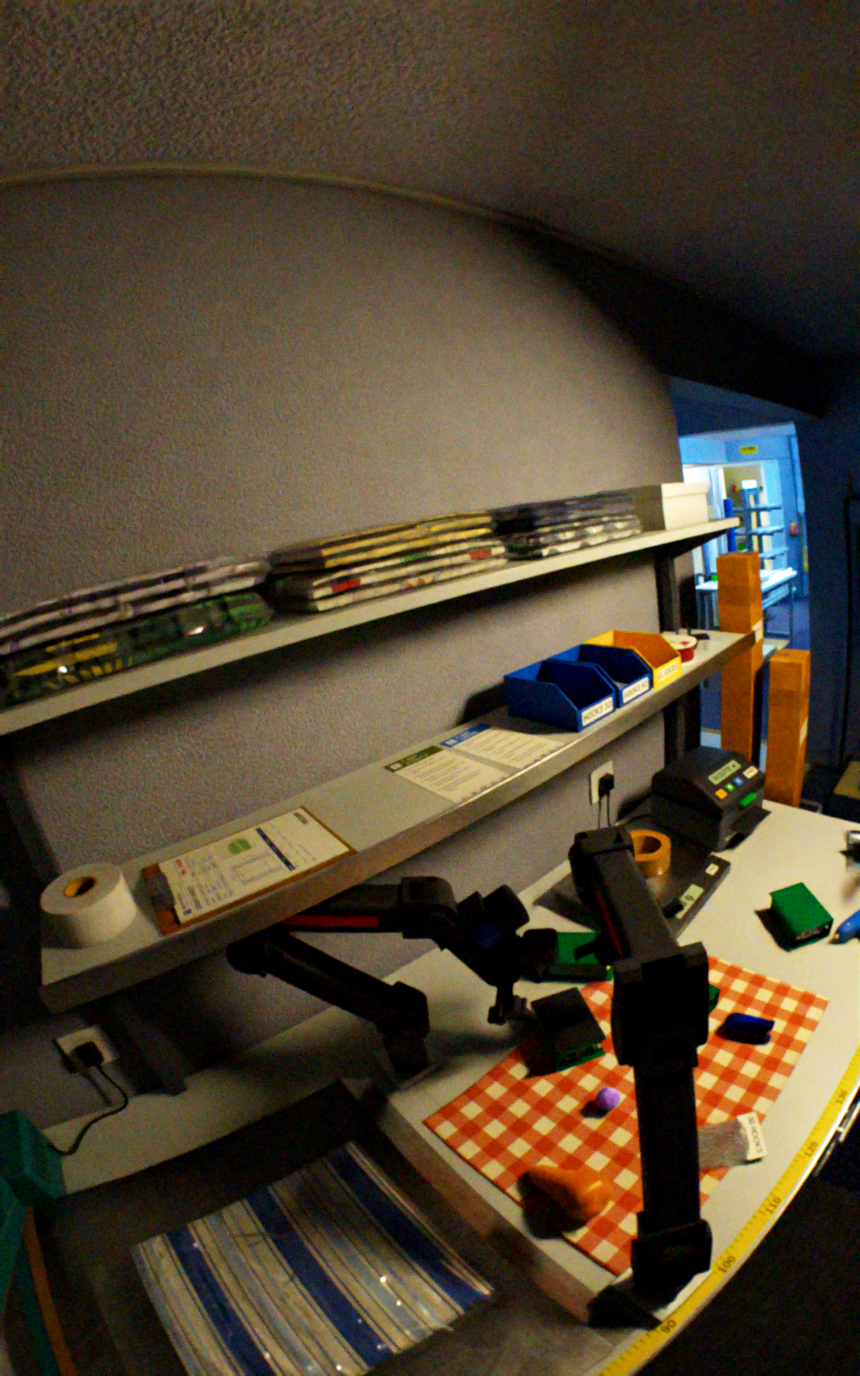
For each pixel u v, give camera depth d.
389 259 0.823
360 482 0.854
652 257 1.166
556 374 1.078
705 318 1.461
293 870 0.622
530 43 0.413
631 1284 0.332
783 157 0.607
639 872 0.562
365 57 0.429
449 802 0.736
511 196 0.858
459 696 1.016
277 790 0.832
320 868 0.624
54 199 0.498
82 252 0.547
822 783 2.637
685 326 1.384
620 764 1.345
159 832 0.730
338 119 0.561
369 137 0.620
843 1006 0.628
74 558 0.628
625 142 0.651
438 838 0.685
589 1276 0.366
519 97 0.540
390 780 0.832
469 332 0.938
